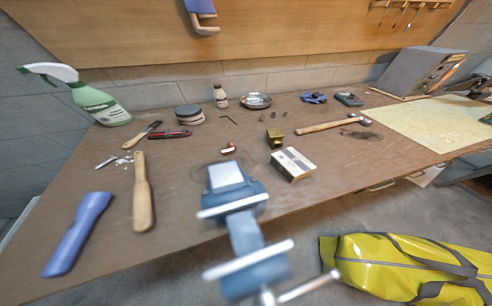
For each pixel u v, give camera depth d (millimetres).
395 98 757
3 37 382
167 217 314
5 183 768
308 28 571
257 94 726
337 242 821
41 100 519
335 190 365
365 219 1047
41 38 392
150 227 299
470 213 1084
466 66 1179
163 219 311
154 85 590
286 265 178
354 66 824
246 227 242
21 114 535
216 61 586
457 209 1106
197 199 345
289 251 903
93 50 441
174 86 617
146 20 422
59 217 313
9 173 725
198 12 404
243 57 587
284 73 725
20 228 296
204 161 434
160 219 311
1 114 517
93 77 509
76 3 362
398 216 1064
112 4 380
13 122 549
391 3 537
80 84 437
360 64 825
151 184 374
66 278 241
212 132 539
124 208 328
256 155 453
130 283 792
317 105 705
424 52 621
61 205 332
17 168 715
